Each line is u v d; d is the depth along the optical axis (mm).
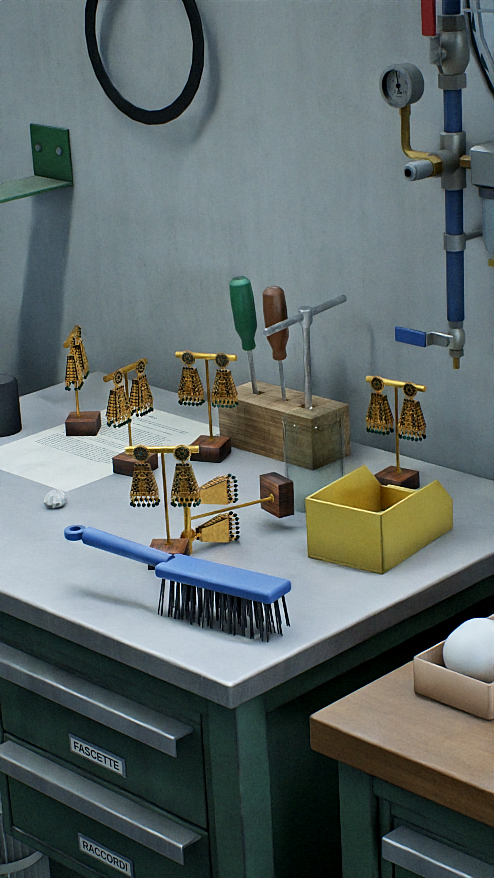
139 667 2090
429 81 2410
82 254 2994
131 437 2575
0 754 2347
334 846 2277
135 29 2767
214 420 2763
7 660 2283
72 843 2341
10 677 2281
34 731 2332
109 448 2675
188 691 2082
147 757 2180
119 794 2240
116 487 2533
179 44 2711
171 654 2060
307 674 2105
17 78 2988
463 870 1868
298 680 2096
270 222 2680
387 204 2516
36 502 2497
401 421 2429
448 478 2502
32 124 2986
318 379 2698
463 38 2277
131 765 2207
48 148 2973
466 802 1829
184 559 2146
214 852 2138
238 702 2002
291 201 2639
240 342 2792
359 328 2614
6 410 2733
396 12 2417
